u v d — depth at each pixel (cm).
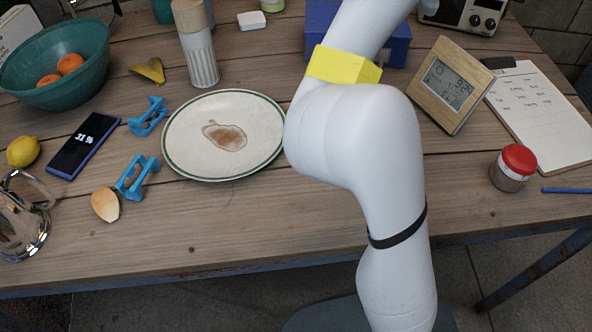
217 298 123.0
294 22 75.6
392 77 66.2
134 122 56.6
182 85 65.7
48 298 123.0
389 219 30.1
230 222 51.5
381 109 24.9
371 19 28.9
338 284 125.0
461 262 128.1
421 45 71.8
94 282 50.5
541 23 135.4
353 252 52.6
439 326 87.9
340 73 29.7
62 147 58.0
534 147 57.7
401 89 64.5
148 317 119.8
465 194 53.5
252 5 79.8
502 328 116.2
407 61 68.7
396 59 65.5
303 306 121.6
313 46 64.3
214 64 62.0
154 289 124.5
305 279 126.0
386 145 26.0
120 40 74.9
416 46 71.5
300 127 29.0
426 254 35.8
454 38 73.7
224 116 60.7
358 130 25.1
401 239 31.9
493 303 107.7
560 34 140.5
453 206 52.5
